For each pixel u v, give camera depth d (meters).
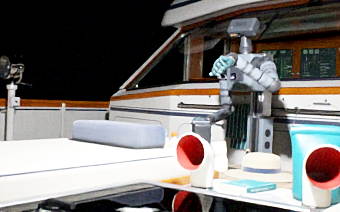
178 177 1.891
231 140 3.746
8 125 4.759
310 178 1.469
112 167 1.674
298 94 3.463
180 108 4.091
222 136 3.835
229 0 4.963
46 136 5.541
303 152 1.682
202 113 3.958
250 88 2.862
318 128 1.706
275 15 4.663
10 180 1.344
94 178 1.606
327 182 1.480
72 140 2.338
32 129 5.354
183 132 4.062
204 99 3.948
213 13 5.307
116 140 2.073
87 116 6.052
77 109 5.913
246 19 2.900
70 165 1.536
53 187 1.467
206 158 1.716
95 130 2.175
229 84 2.979
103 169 1.638
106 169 1.650
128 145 2.022
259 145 2.983
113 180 1.680
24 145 2.019
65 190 1.506
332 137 1.686
